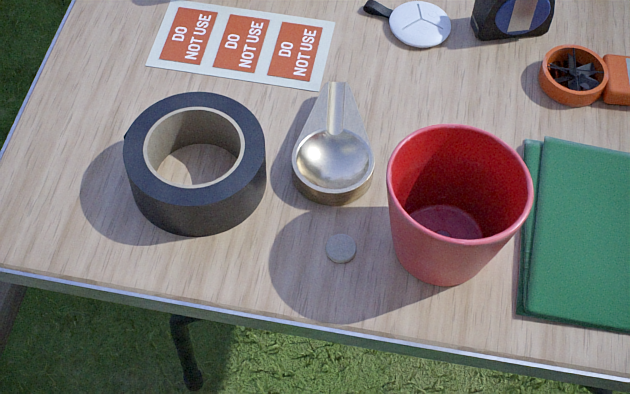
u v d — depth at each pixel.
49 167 0.746
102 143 0.760
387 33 0.836
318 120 0.752
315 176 0.731
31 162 0.748
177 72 0.805
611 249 0.704
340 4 0.855
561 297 0.677
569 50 0.810
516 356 0.662
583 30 0.845
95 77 0.800
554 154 0.749
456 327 0.673
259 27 0.835
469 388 1.444
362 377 1.452
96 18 0.840
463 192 0.707
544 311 0.672
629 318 0.672
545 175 0.737
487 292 0.690
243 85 0.798
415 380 1.450
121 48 0.820
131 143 0.702
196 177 0.743
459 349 0.666
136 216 0.721
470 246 0.604
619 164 0.744
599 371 0.657
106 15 0.843
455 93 0.798
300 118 0.779
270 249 0.707
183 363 1.340
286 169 0.749
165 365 1.456
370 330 0.671
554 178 0.735
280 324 0.679
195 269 0.696
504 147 0.649
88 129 0.768
